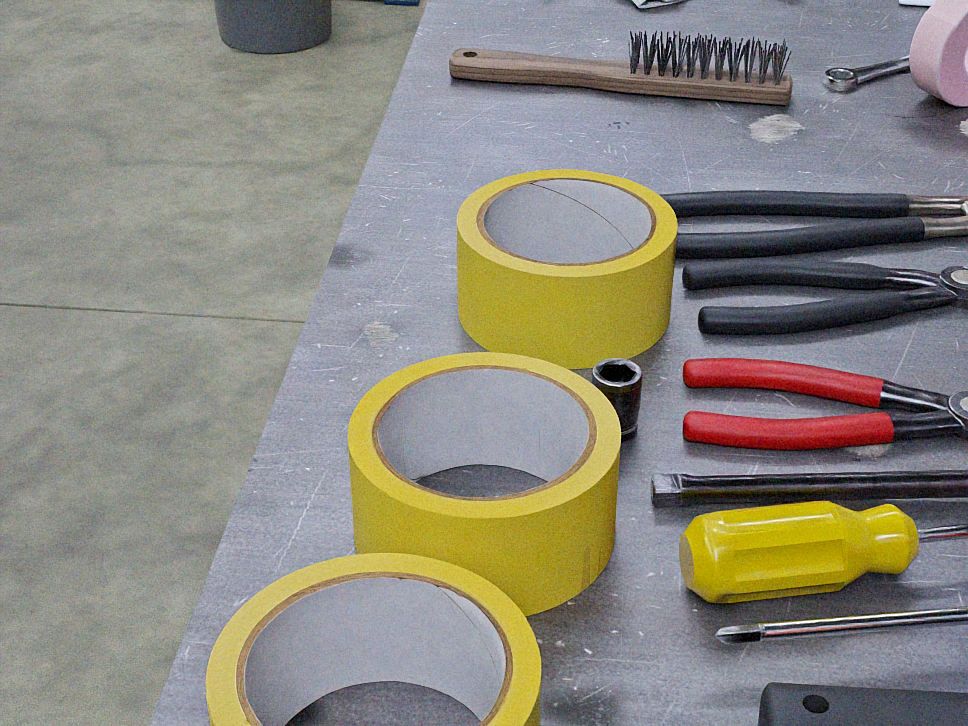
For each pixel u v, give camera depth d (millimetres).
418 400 566
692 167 814
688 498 570
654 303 655
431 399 570
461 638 475
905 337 675
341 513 573
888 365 656
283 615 462
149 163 2791
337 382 645
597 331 643
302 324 2332
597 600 533
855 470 595
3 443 2079
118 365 2238
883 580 542
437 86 903
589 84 896
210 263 2487
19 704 1681
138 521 1941
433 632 482
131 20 3379
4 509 1962
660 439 612
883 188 794
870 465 597
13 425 2114
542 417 574
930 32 848
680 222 763
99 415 2134
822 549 520
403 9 3439
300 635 473
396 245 744
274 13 3163
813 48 952
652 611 528
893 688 499
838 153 828
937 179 802
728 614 527
